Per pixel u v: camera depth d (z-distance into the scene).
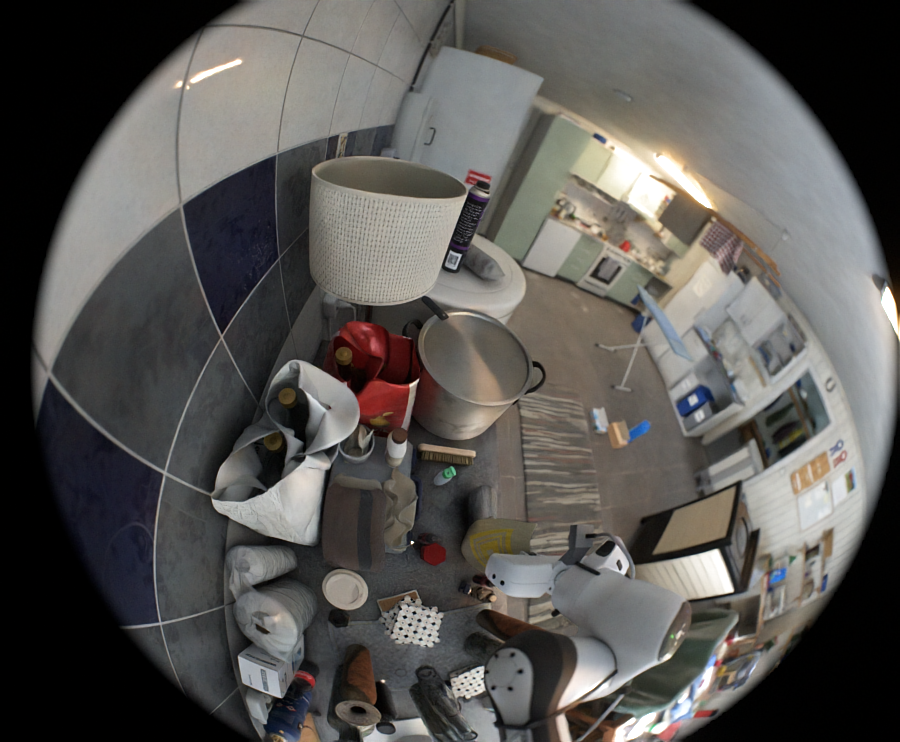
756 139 0.281
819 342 1.073
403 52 0.383
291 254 0.430
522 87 0.871
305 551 0.456
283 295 0.449
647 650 0.098
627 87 0.730
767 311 1.792
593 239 3.193
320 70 0.181
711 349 2.563
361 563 0.401
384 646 0.364
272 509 0.281
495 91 0.905
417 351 0.655
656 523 1.566
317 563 0.450
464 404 0.601
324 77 0.205
